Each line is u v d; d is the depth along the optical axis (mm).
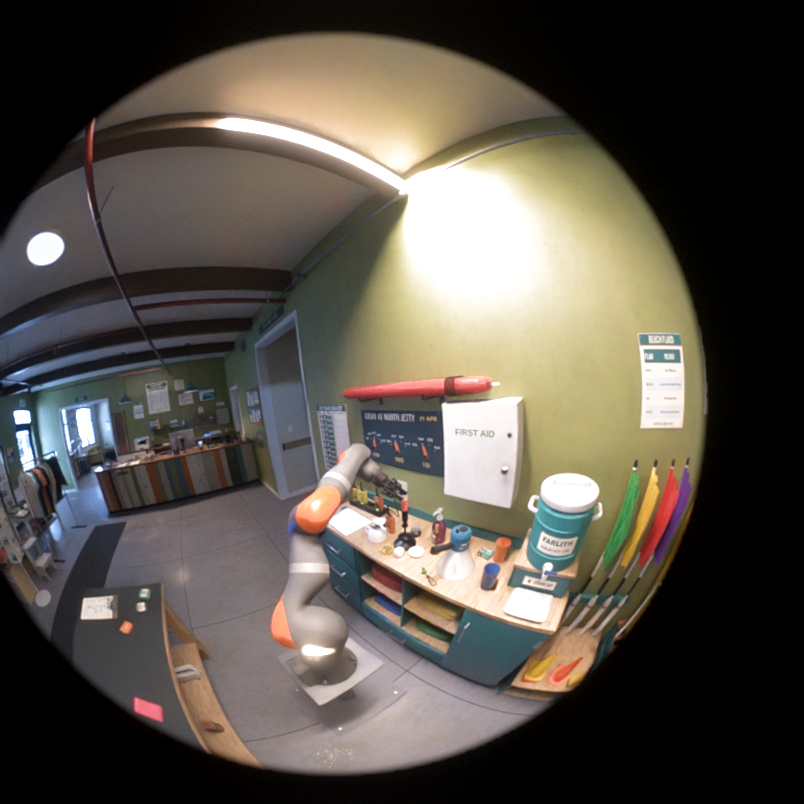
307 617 488
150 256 1261
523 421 790
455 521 1130
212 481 4175
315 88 280
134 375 4846
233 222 1266
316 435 2330
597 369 477
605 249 277
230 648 938
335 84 257
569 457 611
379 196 1149
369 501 1619
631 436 339
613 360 403
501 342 835
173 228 1077
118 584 1221
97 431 7577
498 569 632
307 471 4064
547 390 689
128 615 489
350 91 306
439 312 1068
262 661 864
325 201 1233
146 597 677
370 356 1544
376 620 1136
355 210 1355
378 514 1448
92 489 3778
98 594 503
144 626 473
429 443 1235
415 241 1062
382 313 1388
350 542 1230
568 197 300
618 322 345
